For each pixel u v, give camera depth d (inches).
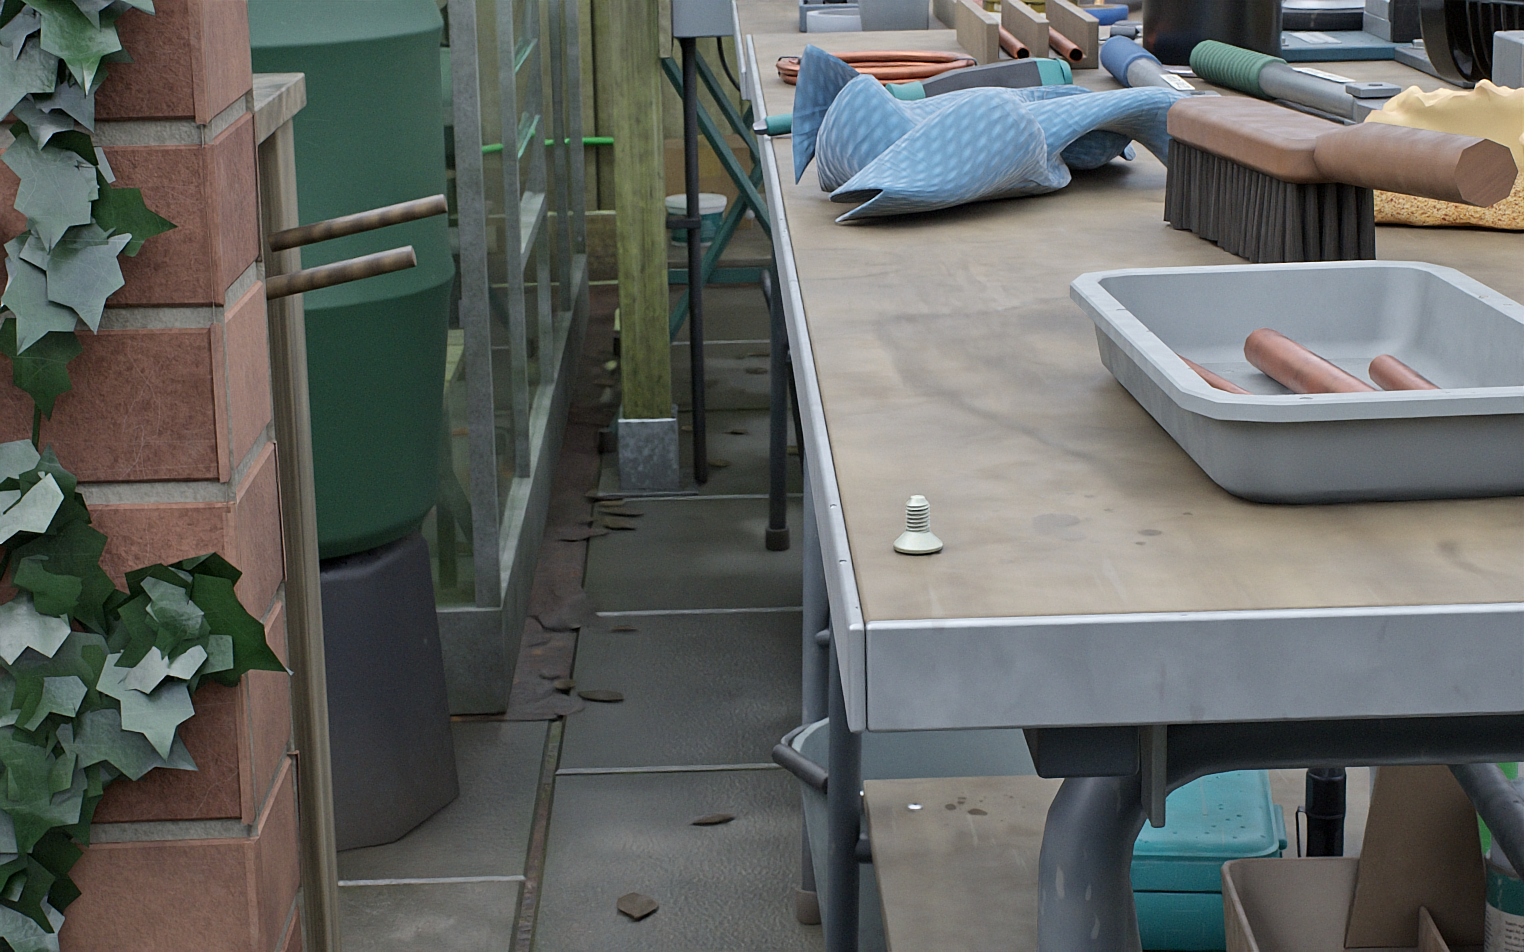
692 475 174.16
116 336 47.10
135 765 47.77
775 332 154.21
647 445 170.69
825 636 104.60
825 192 50.98
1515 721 30.41
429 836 116.22
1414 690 25.40
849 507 29.07
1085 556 27.08
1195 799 75.79
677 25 163.75
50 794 47.76
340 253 108.75
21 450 47.18
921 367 35.83
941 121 47.36
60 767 47.72
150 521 47.79
